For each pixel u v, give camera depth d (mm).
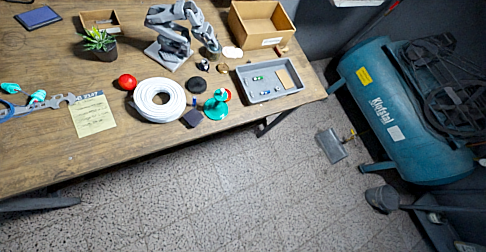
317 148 1904
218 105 693
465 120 1263
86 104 616
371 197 1779
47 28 670
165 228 1281
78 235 1139
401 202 1975
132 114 650
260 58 927
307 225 1584
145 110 611
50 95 597
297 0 1289
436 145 1376
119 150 598
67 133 573
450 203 1816
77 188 1218
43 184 515
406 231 1861
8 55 602
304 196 1671
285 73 925
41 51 636
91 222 1178
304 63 1010
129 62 716
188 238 1300
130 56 726
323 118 2076
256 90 842
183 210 1352
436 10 1542
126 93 670
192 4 566
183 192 1394
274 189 1612
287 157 1763
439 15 1535
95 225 1179
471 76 1474
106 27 692
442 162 1357
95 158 571
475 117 1219
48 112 578
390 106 1521
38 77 605
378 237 1744
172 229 1291
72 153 559
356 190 1860
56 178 527
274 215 1532
